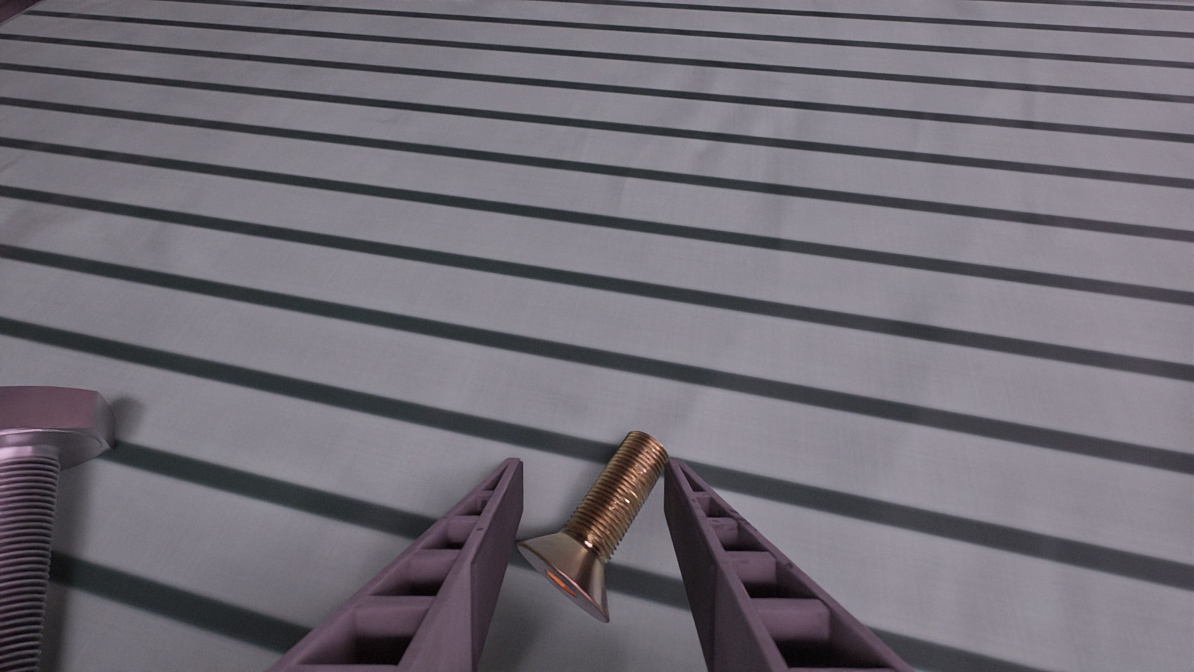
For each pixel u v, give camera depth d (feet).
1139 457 0.472
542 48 0.958
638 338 0.574
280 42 1.021
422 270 0.649
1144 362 0.527
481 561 0.281
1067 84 0.814
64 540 0.475
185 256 0.683
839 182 0.707
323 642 0.204
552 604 0.425
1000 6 0.968
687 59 0.911
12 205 0.763
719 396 0.528
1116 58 0.849
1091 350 0.538
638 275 0.627
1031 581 0.419
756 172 0.727
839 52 0.901
